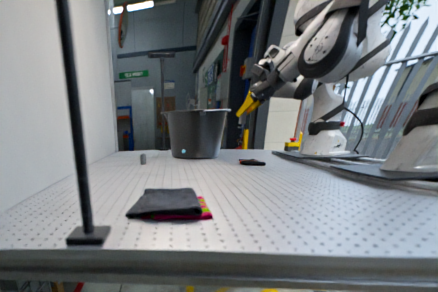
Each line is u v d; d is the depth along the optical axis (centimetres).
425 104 63.9
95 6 128.3
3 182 64.2
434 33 319.0
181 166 108.5
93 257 41.8
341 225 42.8
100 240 41.2
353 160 106.8
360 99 356.3
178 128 123.5
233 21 281.0
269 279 38.8
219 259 37.8
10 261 46.5
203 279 41.0
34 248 43.1
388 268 33.0
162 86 160.4
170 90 666.8
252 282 39.5
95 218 53.7
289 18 160.6
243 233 42.0
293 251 35.4
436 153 63.3
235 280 40.0
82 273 44.9
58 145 94.5
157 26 598.0
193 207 47.1
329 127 107.7
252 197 61.0
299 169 95.5
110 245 41.4
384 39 92.8
